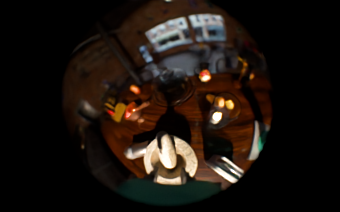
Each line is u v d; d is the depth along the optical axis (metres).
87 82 2.122
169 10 1.530
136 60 5.765
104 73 3.373
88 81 2.190
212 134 0.220
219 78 0.388
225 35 1.906
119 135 0.422
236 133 0.159
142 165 0.224
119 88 4.446
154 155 0.181
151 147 0.192
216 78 0.400
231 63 0.463
